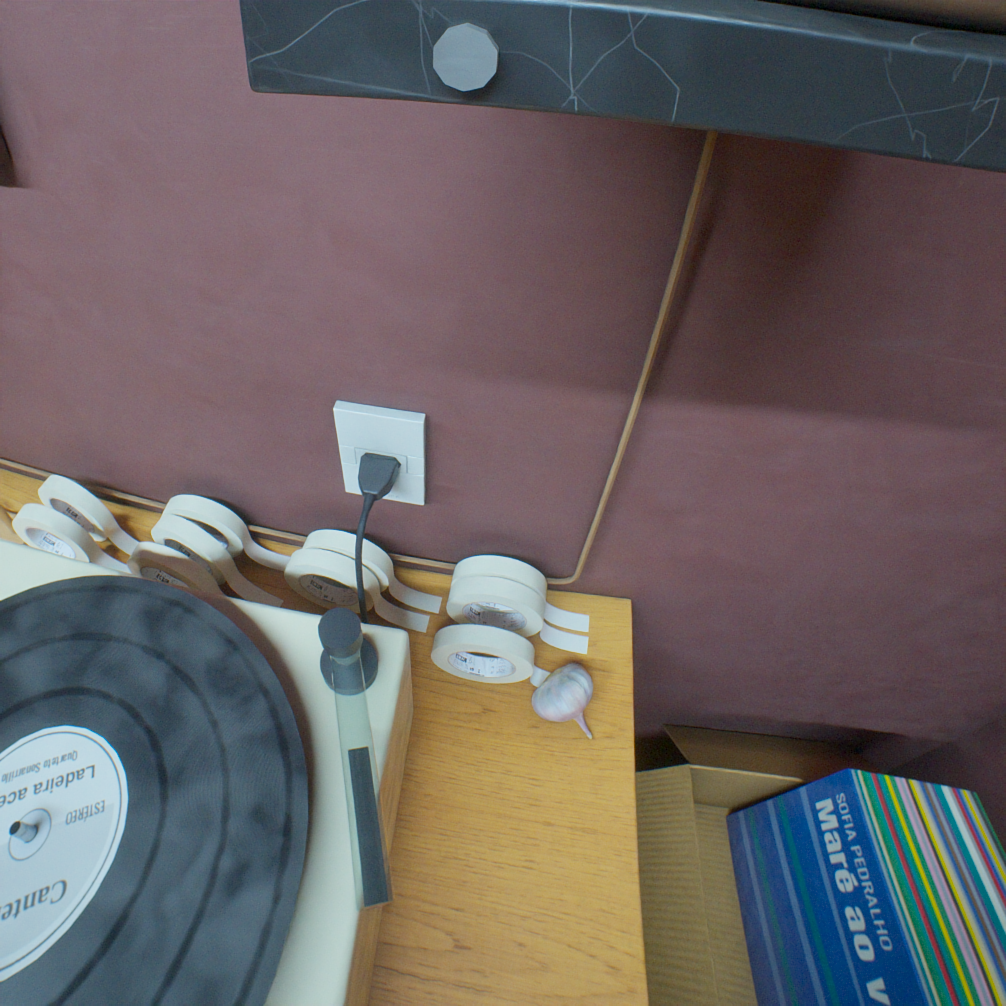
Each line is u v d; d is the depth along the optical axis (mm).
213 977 237
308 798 314
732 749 747
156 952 242
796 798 652
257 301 451
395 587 608
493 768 481
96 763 299
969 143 67
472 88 74
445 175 364
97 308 491
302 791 295
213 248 428
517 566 553
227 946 244
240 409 531
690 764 690
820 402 414
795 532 507
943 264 334
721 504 498
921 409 402
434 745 497
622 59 70
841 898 557
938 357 373
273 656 382
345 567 552
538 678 538
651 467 483
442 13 71
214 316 468
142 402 557
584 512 533
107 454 630
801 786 680
